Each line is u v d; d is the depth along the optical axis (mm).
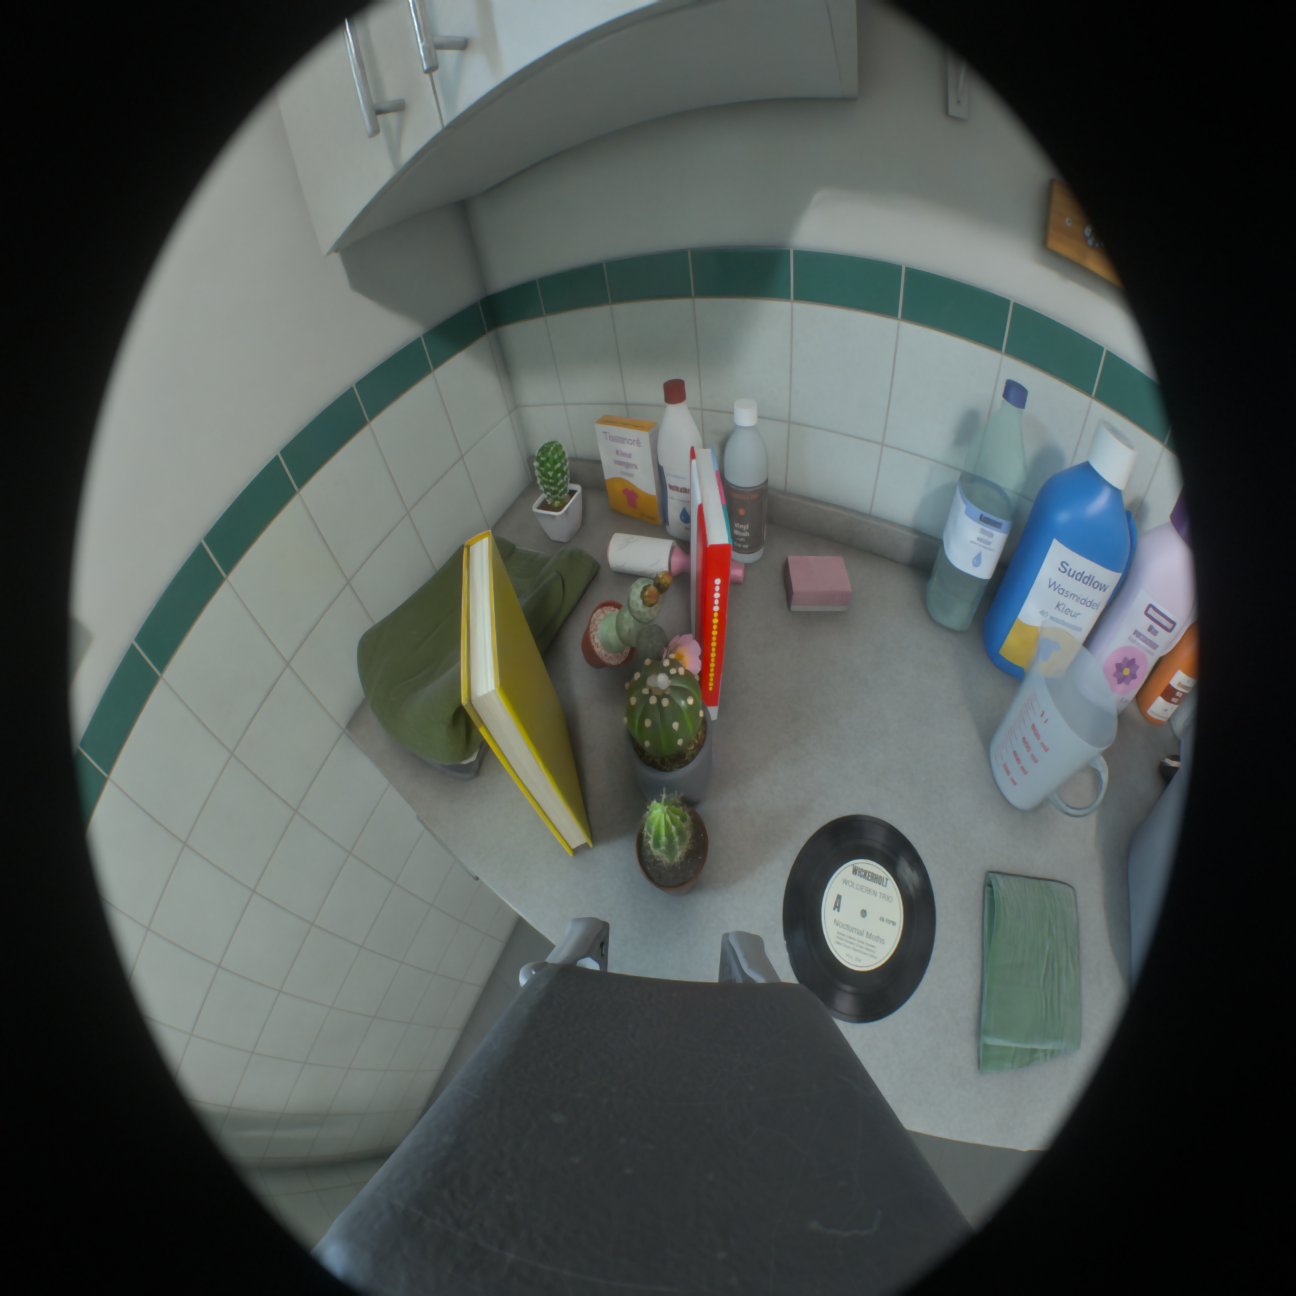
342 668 556
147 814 252
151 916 239
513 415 783
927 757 378
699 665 409
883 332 380
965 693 404
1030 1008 193
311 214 279
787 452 566
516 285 592
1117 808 244
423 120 185
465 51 140
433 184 314
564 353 649
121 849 206
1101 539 227
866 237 325
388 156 214
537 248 536
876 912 310
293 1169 397
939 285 302
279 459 388
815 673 473
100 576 178
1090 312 185
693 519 406
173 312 189
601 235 484
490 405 720
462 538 744
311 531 462
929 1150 555
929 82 164
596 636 490
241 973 382
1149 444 187
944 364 354
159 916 253
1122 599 251
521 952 1146
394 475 574
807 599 516
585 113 269
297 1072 466
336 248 324
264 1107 373
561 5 112
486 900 1033
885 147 243
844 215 322
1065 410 268
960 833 322
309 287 350
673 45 151
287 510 419
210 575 327
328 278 370
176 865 291
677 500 615
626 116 308
